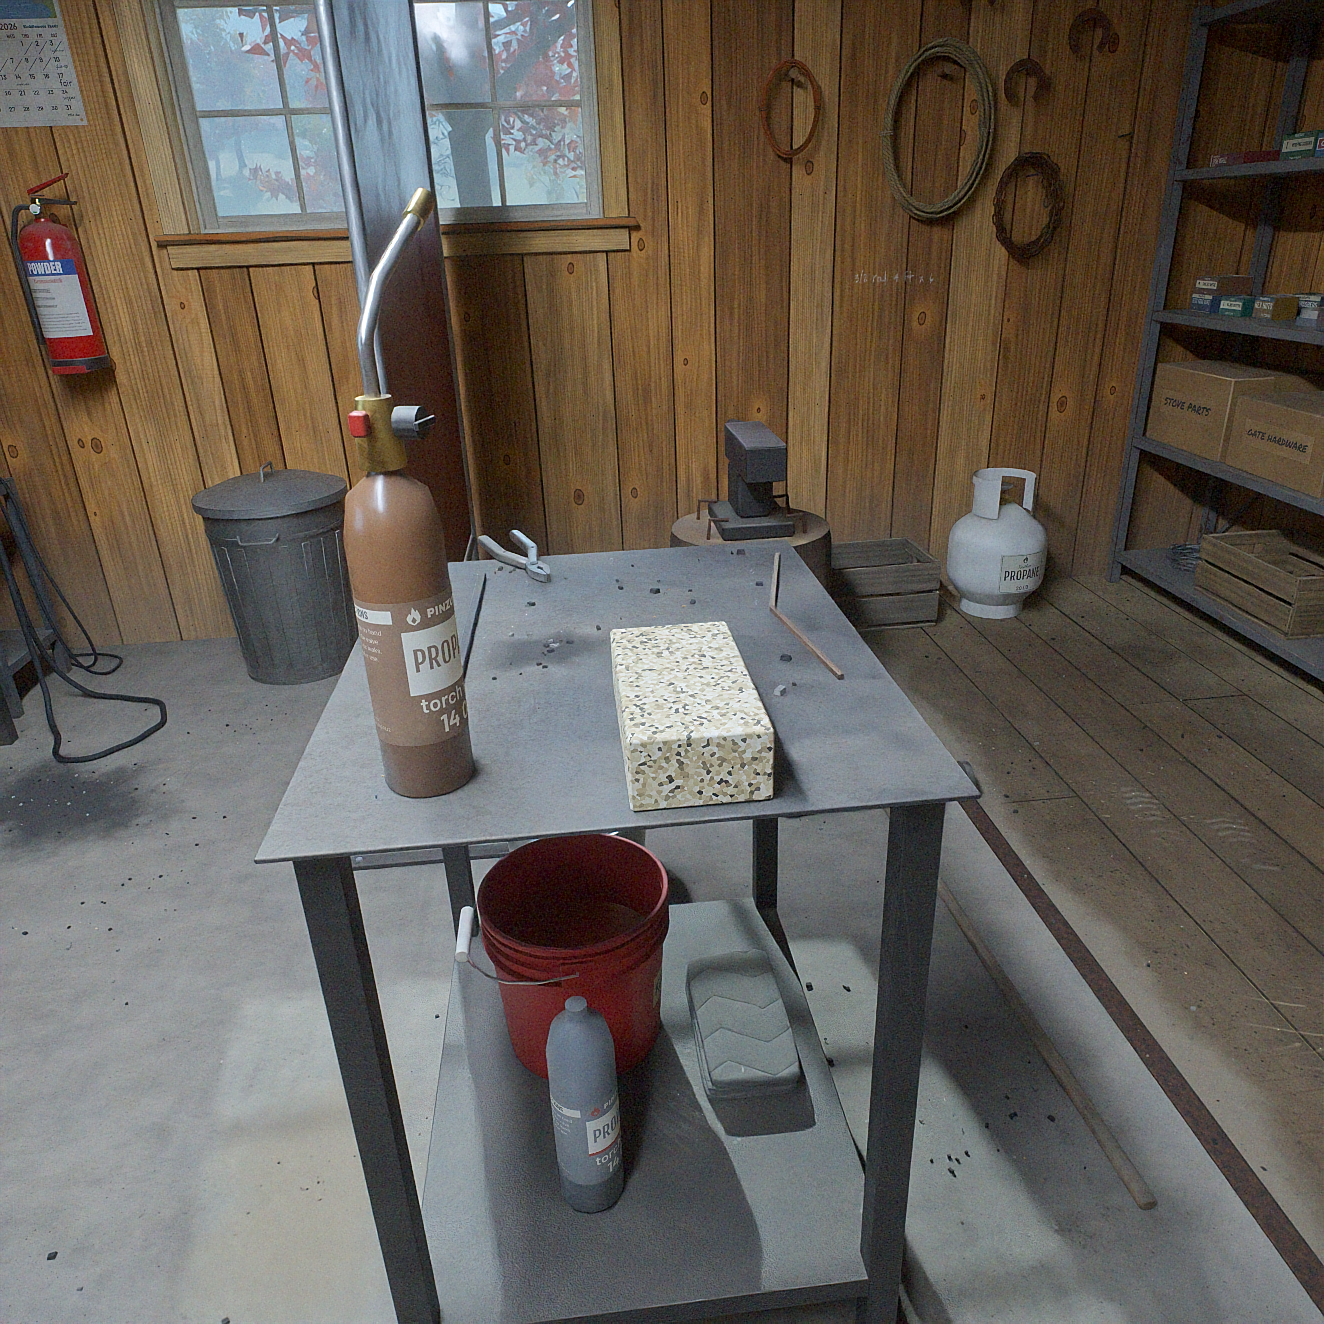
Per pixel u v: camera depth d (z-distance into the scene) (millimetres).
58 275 2673
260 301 2901
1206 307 2962
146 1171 1408
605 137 2809
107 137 2696
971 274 3085
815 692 941
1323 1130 1399
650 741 736
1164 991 1658
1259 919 1816
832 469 3291
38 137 2679
